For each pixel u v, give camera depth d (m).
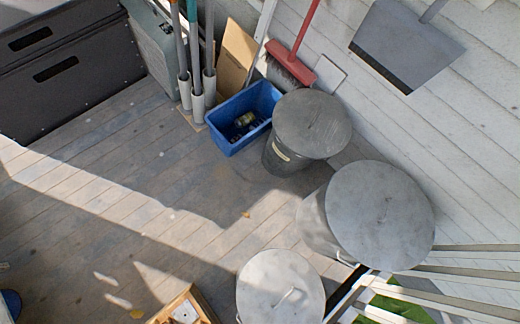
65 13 1.115
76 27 1.193
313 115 1.100
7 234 1.337
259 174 1.538
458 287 1.309
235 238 1.389
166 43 1.239
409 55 0.758
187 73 1.389
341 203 0.987
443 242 1.209
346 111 1.139
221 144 1.460
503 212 0.896
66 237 1.349
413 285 1.710
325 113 1.110
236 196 1.479
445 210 1.089
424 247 0.946
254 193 1.491
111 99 1.683
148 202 1.438
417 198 1.014
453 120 0.855
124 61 1.527
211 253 1.354
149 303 1.252
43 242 1.331
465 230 1.067
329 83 1.185
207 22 1.059
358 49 0.904
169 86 1.546
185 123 1.644
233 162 1.559
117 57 1.470
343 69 1.085
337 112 1.122
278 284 0.973
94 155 1.528
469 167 0.904
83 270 1.291
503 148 0.780
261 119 1.610
